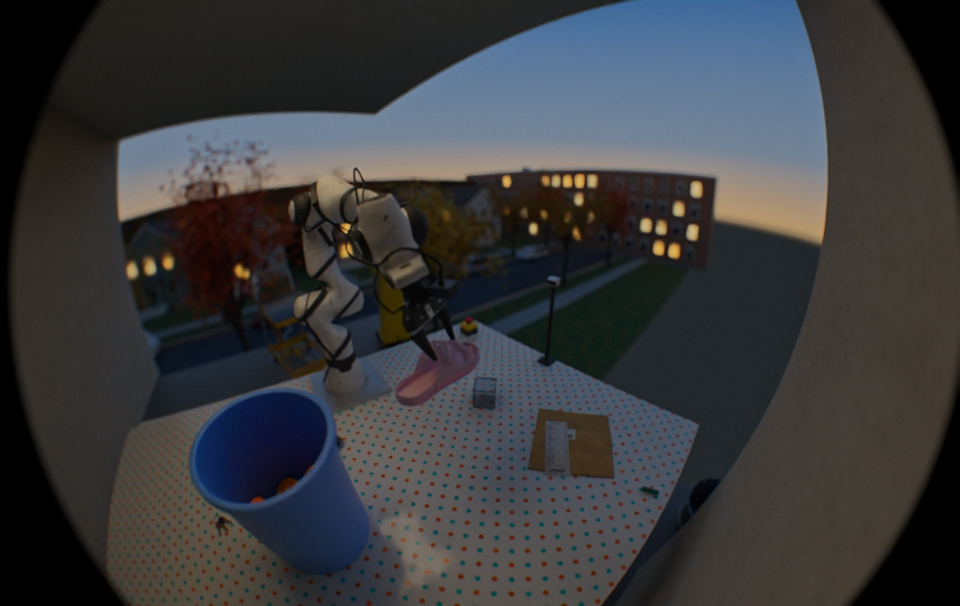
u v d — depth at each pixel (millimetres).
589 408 902
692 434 708
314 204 669
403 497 574
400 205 634
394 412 883
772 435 324
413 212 608
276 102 1796
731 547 226
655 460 646
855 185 153
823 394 192
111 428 525
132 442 361
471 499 584
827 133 220
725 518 330
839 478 82
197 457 259
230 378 1857
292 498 264
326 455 346
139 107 682
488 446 760
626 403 907
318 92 1853
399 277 462
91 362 506
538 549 447
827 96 178
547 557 425
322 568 322
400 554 423
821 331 253
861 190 137
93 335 588
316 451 525
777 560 98
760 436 386
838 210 219
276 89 1547
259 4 577
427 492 597
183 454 465
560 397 970
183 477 391
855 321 151
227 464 343
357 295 916
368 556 403
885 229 89
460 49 1485
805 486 139
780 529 136
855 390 117
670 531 864
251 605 178
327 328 856
